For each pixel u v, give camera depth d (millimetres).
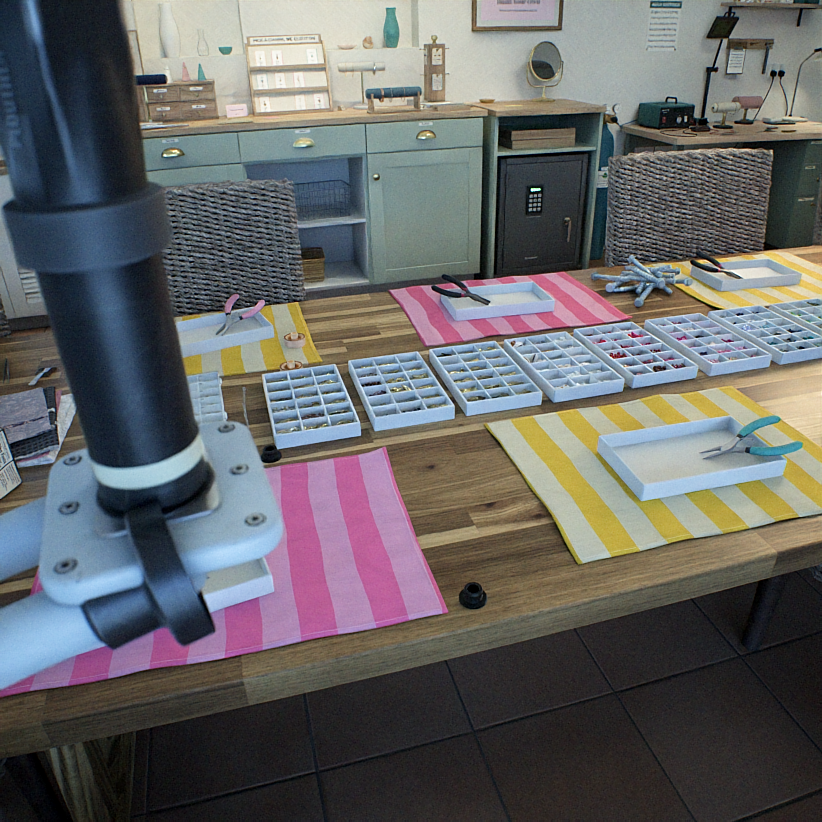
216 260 1472
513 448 965
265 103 3347
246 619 697
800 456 932
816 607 1676
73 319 148
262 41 3306
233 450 204
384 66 3420
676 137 3541
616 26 3735
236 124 3065
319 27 3354
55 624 158
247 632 681
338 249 3907
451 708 1458
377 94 3235
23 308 3314
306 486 897
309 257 3763
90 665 646
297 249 1501
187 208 1419
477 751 1368
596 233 4102
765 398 1081
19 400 1062
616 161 1630
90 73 128
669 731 1392
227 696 637
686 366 1164
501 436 992
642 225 1692
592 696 1475
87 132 132
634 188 1644
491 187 3525
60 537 170
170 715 630
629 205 1663
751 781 1289
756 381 1133
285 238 1476
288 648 665
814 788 1269
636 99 3969
